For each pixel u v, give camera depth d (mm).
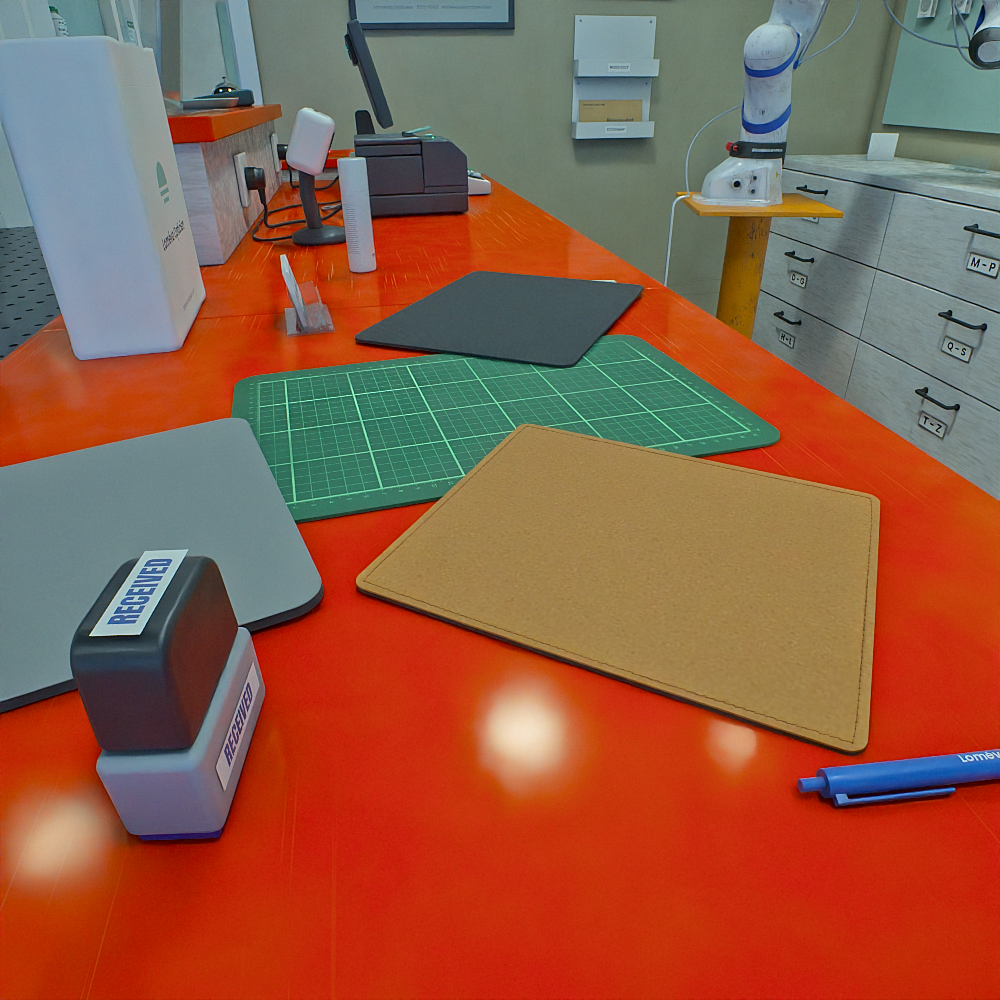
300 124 968
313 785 236
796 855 212
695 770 239
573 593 318
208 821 211
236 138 1143
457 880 207
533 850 215
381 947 190
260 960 187
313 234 1048
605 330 651
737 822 222
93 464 426
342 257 973
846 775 225
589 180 2375
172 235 663
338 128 2150
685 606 309
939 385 1700
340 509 386
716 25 2200
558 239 1065
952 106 2072
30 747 250
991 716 256
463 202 1275
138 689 188
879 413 1925
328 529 374
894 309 1821
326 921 196
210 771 206
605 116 2268
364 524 377
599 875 208
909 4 2177
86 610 305
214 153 952
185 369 591
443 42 2085
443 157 1230
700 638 292
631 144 2340
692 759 243
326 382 552
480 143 2250
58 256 571
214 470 414
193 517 369
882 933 191
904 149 2313
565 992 180
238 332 679
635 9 2135
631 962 186
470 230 1141
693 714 261
